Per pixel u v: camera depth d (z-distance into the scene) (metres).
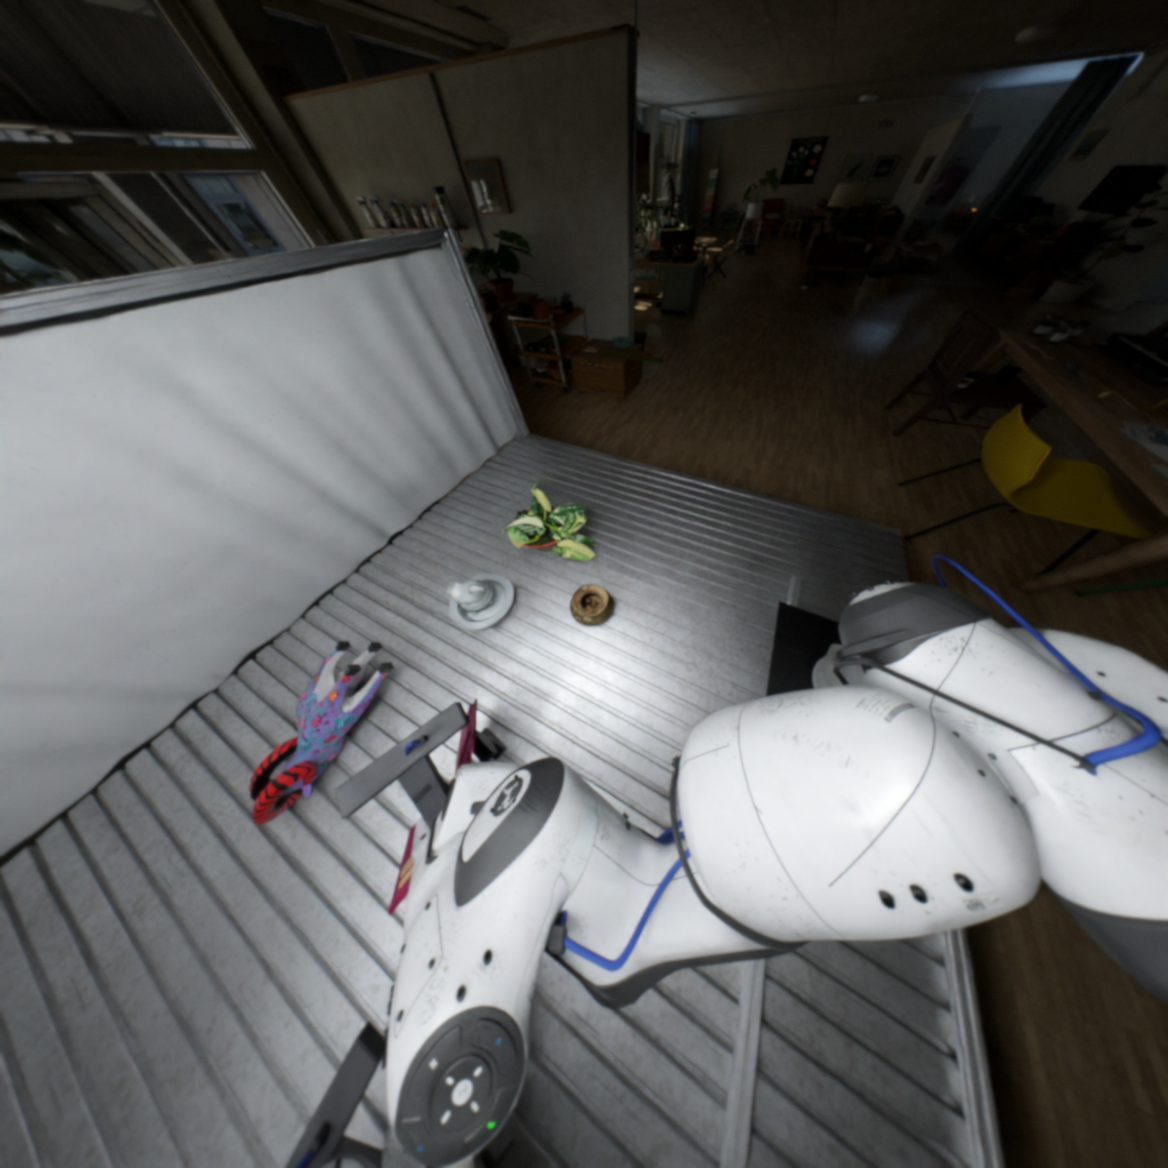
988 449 1.380
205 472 0.601
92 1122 0.386
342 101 2.145
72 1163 0.370
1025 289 4.264
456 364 1.008
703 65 4.467
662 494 1.112
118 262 1.026
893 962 0.444
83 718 0.568
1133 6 3.321
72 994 0.449
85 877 0.527
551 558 0.940
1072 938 0.778
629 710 0.665
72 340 0.439
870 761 0.179
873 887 0.159
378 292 0.745
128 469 0.517
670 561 0.918
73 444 0.466
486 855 0.271
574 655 0.745
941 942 0.454
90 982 0.455
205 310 0.534
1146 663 0.240
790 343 3.504
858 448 2.159
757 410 2.547
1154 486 1.060
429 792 0.359
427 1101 0.190
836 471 2.003
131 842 0.560
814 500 1.835
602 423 2.494
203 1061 0.413
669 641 0.761
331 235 2.977
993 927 0.794
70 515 0.488
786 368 3.067
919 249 5.306
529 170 2.035
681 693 0.683
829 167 8.769
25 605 0.479
